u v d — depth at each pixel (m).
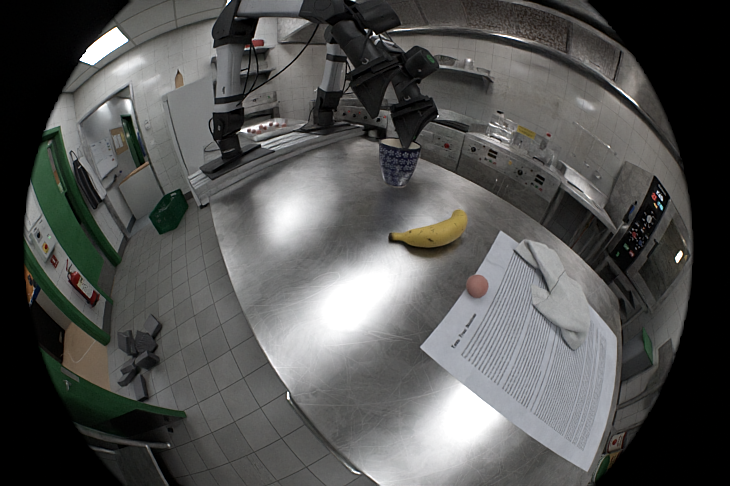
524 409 0.106
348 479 0.451
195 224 1.719
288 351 0.170
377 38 0.275
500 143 1.108
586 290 0.203
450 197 0.391
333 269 0.247
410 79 0.309
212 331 0.954
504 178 1.122
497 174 1.139
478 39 0.895
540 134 1.071
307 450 0.560
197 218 1.799
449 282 0.235
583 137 0.692
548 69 0.594
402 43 1.485
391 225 0.312
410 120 0.350
